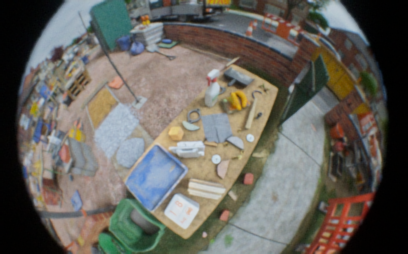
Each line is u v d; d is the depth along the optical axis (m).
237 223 0.766
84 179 0.859
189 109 0.698
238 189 0.928
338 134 0.901
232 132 0.628
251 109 0.655
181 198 0.427
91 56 3.059
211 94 0.590
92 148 1.075
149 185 0.494
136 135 1.158
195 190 0.351
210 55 1.885
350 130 0.781
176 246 0.643
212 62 1.758
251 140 0.597
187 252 0.606
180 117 0.673
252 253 0.556
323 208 0.578
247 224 0.751
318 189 0.786
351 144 0.820
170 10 2.737
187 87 1.485
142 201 0.414
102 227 0.473
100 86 1.548
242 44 1.519
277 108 1.330
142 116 1.284
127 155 0.919
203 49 2.008
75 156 0.640
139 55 2.047
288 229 0.632
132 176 0.478
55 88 1.300
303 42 0.769
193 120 0.649
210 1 2.105
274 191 0.883
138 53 2.003
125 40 2.051
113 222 0.428
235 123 0.653
